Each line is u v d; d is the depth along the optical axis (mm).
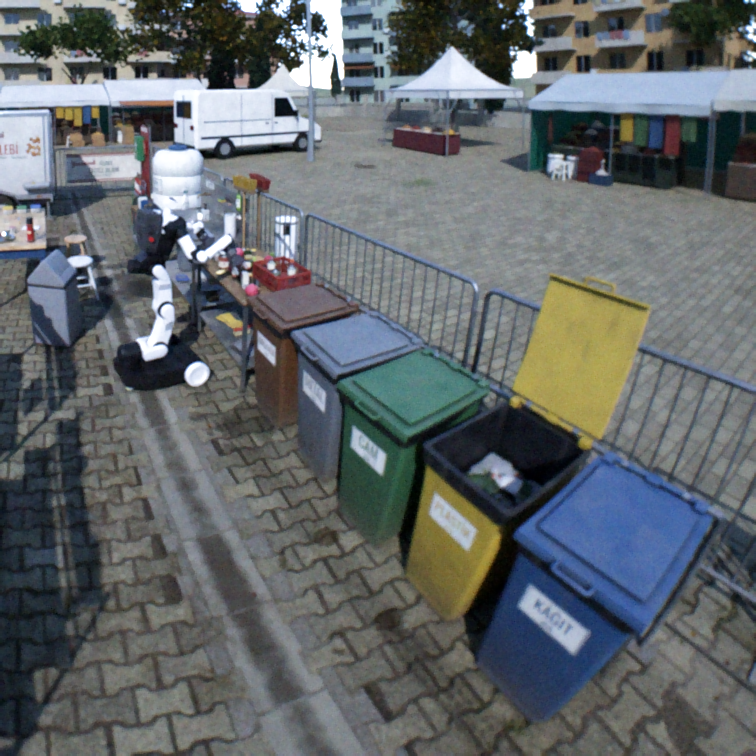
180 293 5161
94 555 1725
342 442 2152
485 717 660
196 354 3814
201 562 1691
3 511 1969
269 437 2657
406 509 1642
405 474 1580
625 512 779
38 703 906
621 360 1179
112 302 4935
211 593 1498
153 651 1188
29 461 2415
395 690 872
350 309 2750
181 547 1796
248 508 2051
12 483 2200
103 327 4344
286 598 1432
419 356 2064
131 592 1506
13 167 8039
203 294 4669
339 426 2129
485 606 1126
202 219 5163
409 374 1922
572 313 1464
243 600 1446
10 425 2757
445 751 592
